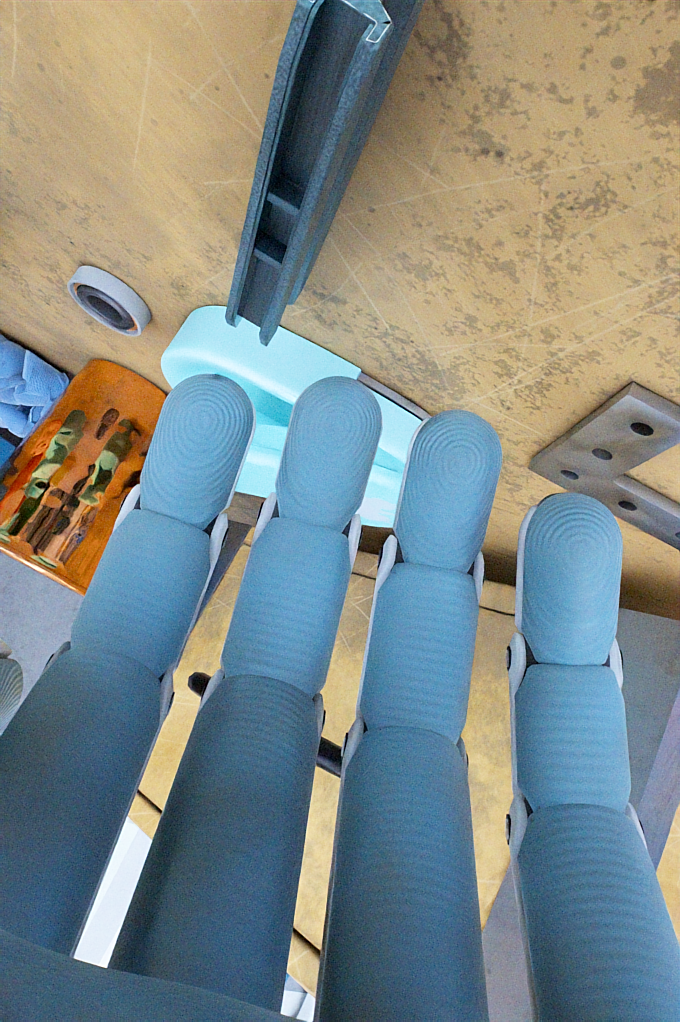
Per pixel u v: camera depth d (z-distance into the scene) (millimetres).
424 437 97
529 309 160
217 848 73
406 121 129
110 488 317
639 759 214
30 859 65
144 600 95
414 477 98
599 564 81
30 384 365
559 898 69
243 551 402
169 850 74
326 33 98
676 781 224
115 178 192
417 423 223
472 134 125
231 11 125
